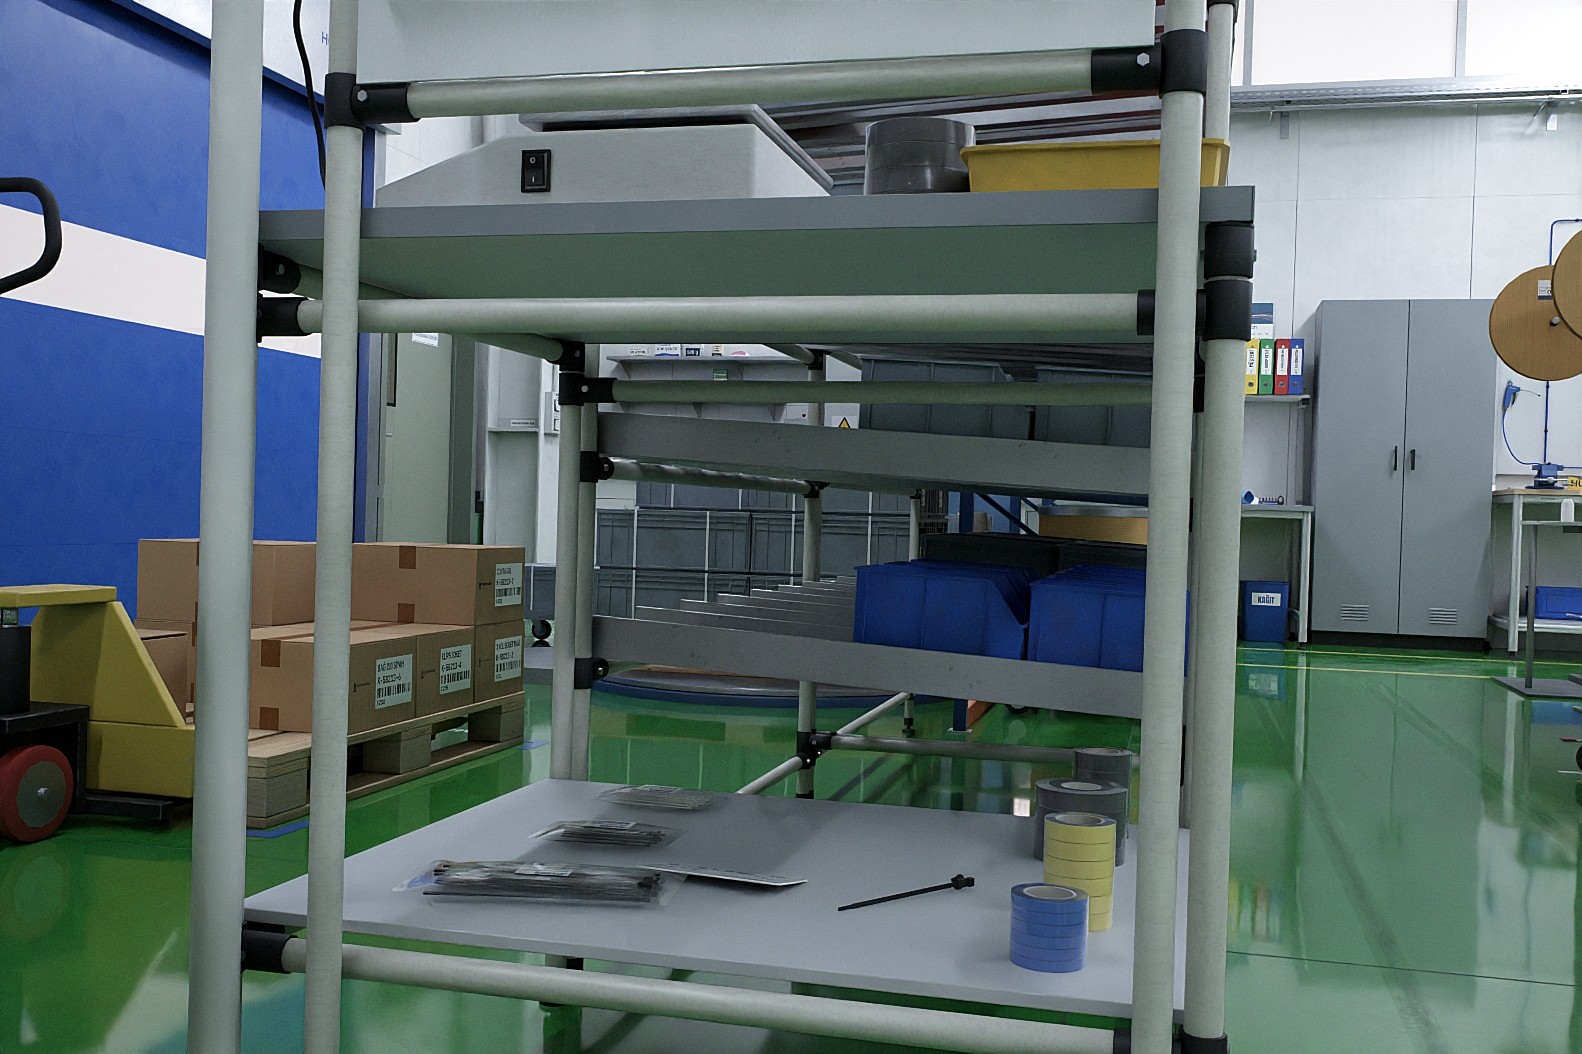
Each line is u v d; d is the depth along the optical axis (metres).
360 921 1.268
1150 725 1.041
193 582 3.691
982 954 1.221
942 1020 1.116
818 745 3.235
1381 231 8.697
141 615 3.729
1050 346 2.835
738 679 5.306
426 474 8.667
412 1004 1.946
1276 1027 1.955
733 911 1.330
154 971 2.049
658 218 1.161
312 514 7.296
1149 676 1.042
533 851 1.538
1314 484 8.481
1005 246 1.182
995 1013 1.978
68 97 5.652
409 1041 1.812
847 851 1.580
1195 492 1.757
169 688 3.271
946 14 1.067
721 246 1.219
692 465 2.368
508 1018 1.904
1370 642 8.371
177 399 6.300
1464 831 3.274
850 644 1.947
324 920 1.204
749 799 1.850
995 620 1.931
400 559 3.858
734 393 1.892
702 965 1.191
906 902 1.378
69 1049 1.754
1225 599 1.059
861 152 2.615
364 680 3.299
